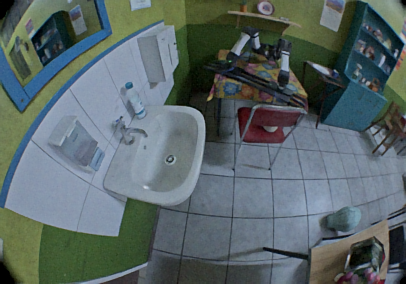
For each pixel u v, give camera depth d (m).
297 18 1.036
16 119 0.125
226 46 1.533
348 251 0.322
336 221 0.874
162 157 0.723
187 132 0.789
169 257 0.933
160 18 0.760
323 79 1.125
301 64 1.508
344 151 1.496
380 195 0.991
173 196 0.469
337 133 1.693
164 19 0.820
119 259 0.523
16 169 0.123
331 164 1.396
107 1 0.297
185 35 1.394
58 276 0.141
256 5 1.046
